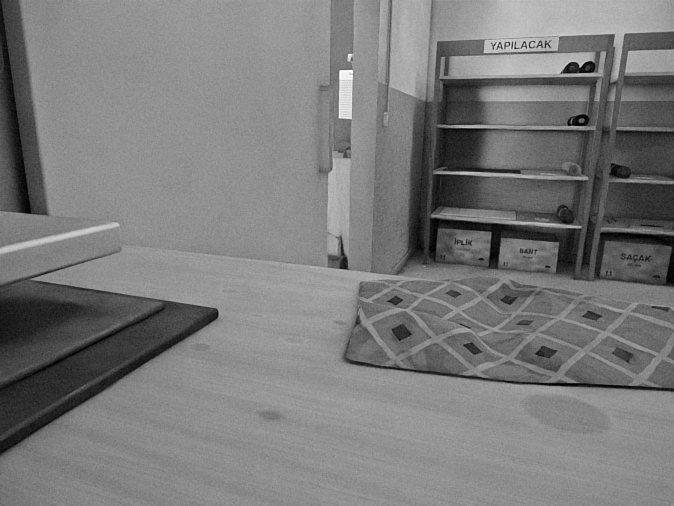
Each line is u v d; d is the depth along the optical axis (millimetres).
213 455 240
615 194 3935
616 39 3695
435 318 374
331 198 3161
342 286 509
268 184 1450
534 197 4143
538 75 3432
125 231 914
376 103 2728
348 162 3063
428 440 255
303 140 1666
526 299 436
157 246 1004
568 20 3770
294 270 565
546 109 3961
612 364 328
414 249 4411
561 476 230
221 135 1188
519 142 4084
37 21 707
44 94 729
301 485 221
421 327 361
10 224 358
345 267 3240
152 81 943
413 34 3492
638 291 3407
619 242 3603
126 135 893
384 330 354
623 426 271
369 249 2942
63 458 236
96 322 362
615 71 3744
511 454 245
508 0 3874
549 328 375
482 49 3513
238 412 277
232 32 1190
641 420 277
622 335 361
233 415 274
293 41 1518
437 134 4290
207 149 1138
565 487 223
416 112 3896
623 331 365
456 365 329
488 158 4195
